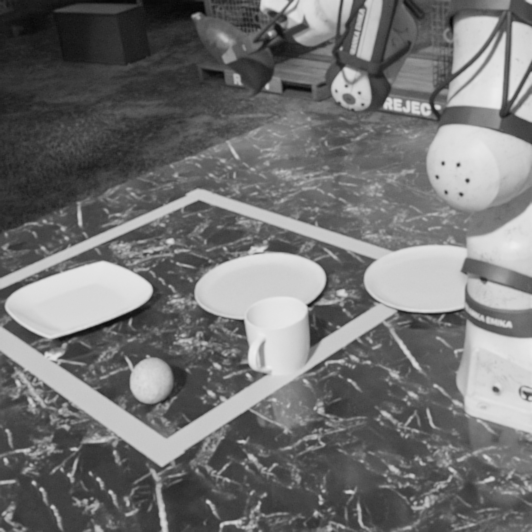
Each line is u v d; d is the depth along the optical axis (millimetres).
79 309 1489
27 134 5747
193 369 1295
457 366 1221
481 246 1058
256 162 2051
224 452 1115
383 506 994
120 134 5499
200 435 1152
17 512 1061
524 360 1071
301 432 1132
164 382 1202
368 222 1679
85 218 1871
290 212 1767
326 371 1249
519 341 1074
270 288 1470
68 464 1132
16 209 4555
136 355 1350
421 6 7813
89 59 7392
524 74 896
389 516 979
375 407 1160
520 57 932
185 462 1107
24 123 5983
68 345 1402
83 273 1588
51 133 5633
